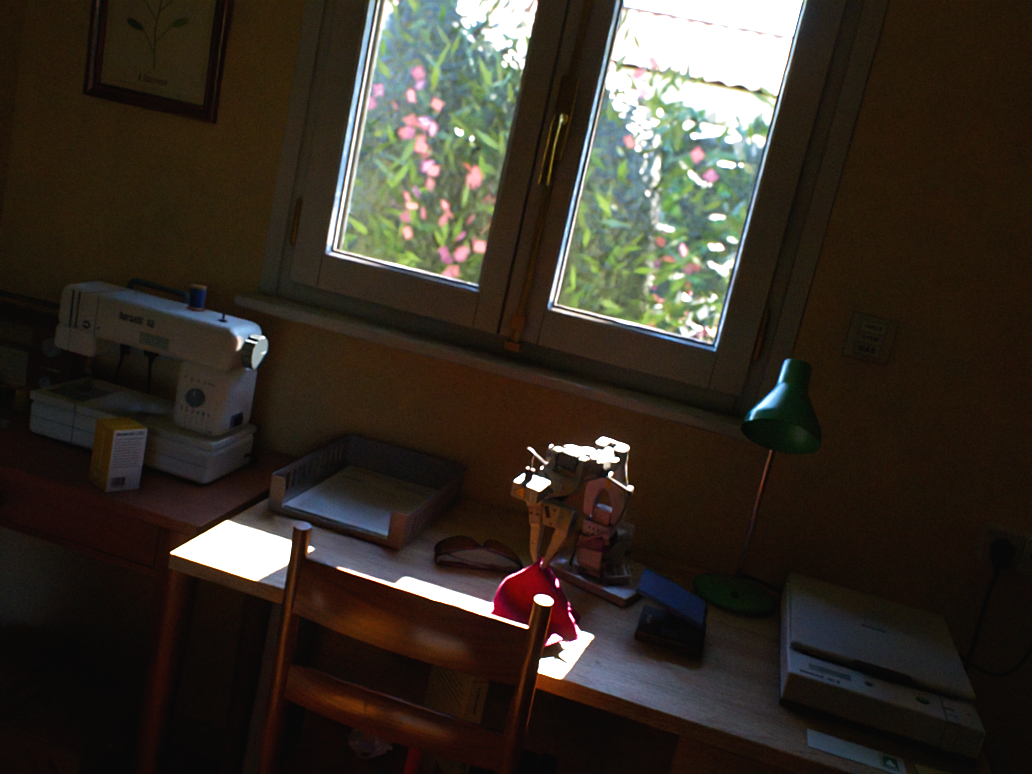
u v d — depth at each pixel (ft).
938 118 5.952
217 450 6.306
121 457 5.900
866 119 6.045
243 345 6.270
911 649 5.389
